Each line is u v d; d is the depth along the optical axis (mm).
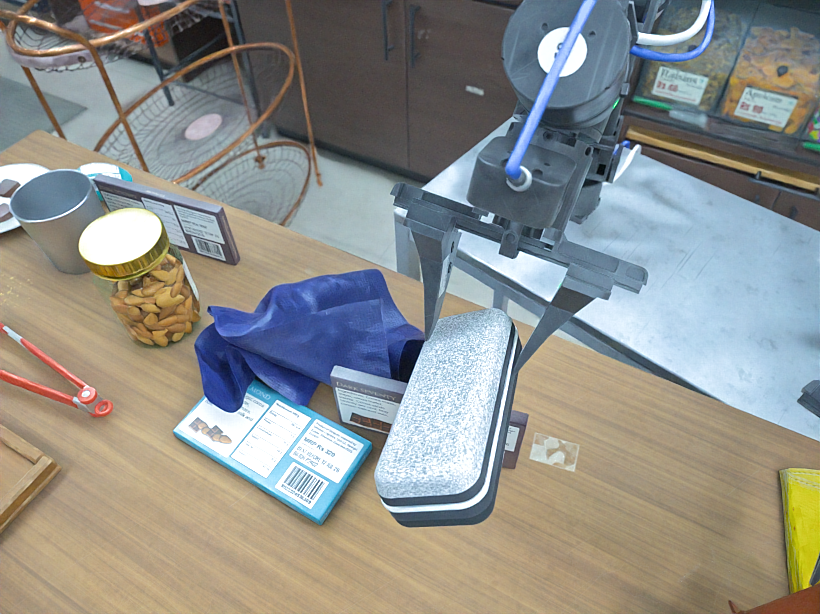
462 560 473
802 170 1394
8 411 565
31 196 651
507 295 777
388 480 331
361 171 2183
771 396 637
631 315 709
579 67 301
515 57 310
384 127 1955
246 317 565
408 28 1657
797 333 687
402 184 412
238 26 1984
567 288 369
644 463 519
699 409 550
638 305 718
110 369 592
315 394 569
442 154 1913
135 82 2595
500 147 321
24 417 561
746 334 688
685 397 558
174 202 628
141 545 485
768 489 502
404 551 478
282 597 459
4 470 522
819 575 341
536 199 300
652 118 1487
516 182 274
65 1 2698
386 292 632
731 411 548
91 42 1147
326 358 539
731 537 478
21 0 2816
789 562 463
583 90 302
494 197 308
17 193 634
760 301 717
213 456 521
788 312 706
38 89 1313
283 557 477
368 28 1721
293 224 2018
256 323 535
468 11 1536
